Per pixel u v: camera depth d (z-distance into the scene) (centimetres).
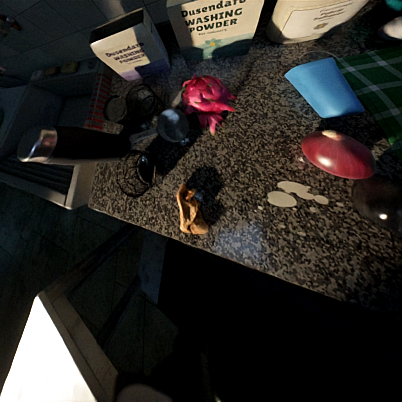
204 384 67.5
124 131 45.2
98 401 24.4
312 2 25.6
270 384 49.2
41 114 97.1
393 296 18.1
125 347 83.0
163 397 7.5
